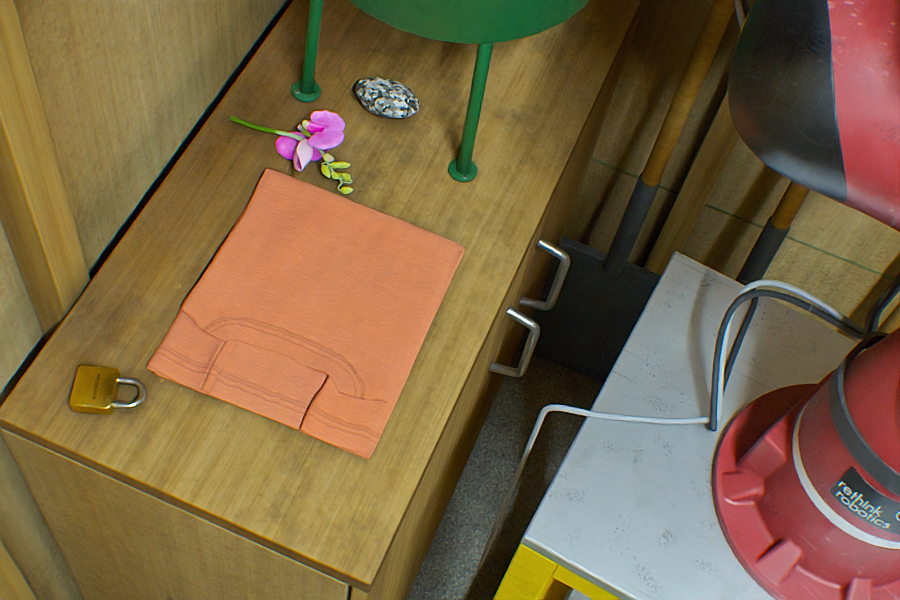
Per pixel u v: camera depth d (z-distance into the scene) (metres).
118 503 1.045
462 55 1.276
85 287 1.071
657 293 1.020
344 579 0.962
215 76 1.274
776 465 0.880
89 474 1.010
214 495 0.972
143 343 1.040
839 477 0.801
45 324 1.090
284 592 1.060
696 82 1.453
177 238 1.103
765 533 0.899
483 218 1.161
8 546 1.238
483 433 1.862
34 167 0.894
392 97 1.190
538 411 1.896
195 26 1.172
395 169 1.180
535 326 1.267
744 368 0.990
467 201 1.169
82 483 1.040
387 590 1.196
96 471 0.998
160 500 0.992
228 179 1.147
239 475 0.984
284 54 1.244
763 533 0.899
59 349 1.026
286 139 1.176
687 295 1.023
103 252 1.174
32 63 0.907
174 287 1.074
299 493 0.982
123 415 1.000
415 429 1.028
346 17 1.285
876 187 0.697
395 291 1.091
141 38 1.068
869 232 1.713
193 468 0.983
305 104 1.211
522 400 1.903
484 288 1.116
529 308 1.752
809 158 0.707
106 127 1.071
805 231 1.764
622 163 1.805
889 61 0.671
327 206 1.126
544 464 1.846
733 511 0.906
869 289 1.810
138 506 1.028
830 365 1.002
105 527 1.126
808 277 1.843
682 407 0.962
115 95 1.063
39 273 1.005
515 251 1.144
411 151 1.195
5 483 1.167
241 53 1.321
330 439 1.007
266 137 1.181
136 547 1.139
